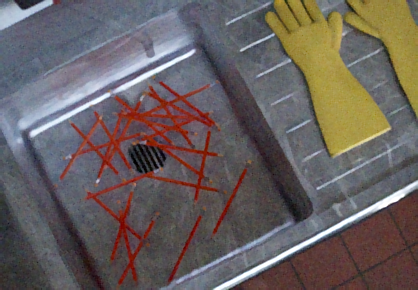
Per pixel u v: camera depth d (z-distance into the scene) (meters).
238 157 1.847
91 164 1.848
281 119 1.573
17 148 1.641
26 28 1.419
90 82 1.757
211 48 1.767
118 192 1.838
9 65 1.543
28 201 1.536
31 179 1.616
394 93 1.579
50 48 1.570
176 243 1.820
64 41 1.573
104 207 1.822
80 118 1.864
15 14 1.364
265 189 1.836
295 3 1.589
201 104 1.866
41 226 1.529
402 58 1.568
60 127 1.861
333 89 1.559
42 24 1.439
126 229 1.826
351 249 2.429
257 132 1.744
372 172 1.556
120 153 1.823
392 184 1.535
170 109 1.865
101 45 1.579
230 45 1.596
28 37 1.462
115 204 1.834
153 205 1.833
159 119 1.862
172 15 1.609
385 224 2.439
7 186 1.540
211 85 1.866
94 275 1.792
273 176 1.826
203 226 1.825
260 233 1.822
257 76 1.584
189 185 1.832
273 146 1.631
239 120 1.855
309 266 2.423
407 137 1.563
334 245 2.432
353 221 1.530
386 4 1.583
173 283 1.804
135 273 1.797
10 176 1.543
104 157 1.832
